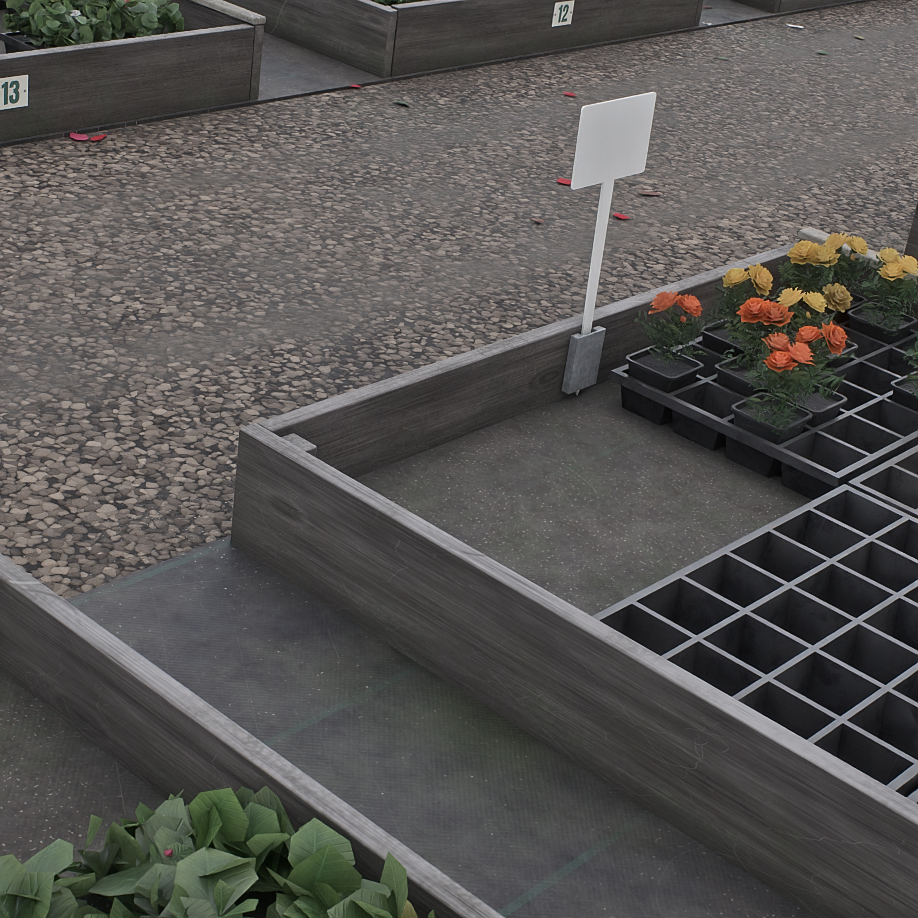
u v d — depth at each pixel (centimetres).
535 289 281.3
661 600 185.8
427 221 302.4
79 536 197.7
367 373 245.4
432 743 171.6
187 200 296.1
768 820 157.2
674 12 445.3
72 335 243.7
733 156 359.7
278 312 259.9
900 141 386.1
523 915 151.8
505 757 171.2
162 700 149.0
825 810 152.6
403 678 180.7
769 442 219.8
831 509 209.4
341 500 184.7
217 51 337.0
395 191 313.8
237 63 342.1
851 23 485.1
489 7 391.2
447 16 382.0
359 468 208.4
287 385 238.7
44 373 232.3
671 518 209.9
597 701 167.5
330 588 189.8
